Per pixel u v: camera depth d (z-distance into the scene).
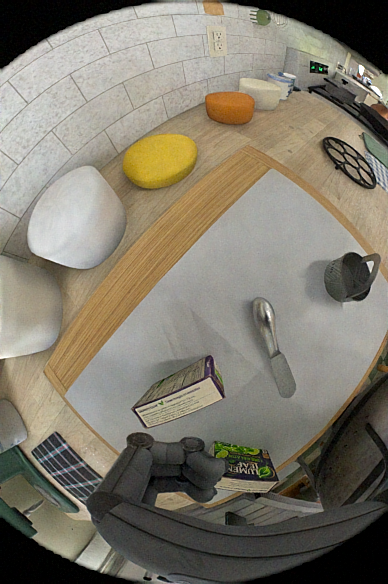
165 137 0.250
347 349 0.190
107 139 0.245
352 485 0.067
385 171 0.216
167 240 0.237
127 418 0.214
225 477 0.125
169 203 0.266
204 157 0.271
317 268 0.209
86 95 0.131
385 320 0.183
